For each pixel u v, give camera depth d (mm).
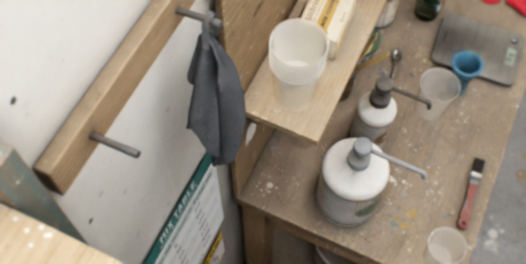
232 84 913
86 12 635
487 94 1747
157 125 940
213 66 846
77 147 679
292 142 1675
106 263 537
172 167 1084
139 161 929
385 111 1495
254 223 1766
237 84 933
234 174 1469
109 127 734
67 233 685
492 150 1662
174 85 942
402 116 1713
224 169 1442
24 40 558
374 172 1399
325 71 1269
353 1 1273
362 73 1782
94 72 698
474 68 1673
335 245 1560
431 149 1664
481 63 1652
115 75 702
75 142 671
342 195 1400
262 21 1162
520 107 2771
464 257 1521
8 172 531
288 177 1625
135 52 721
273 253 2257
